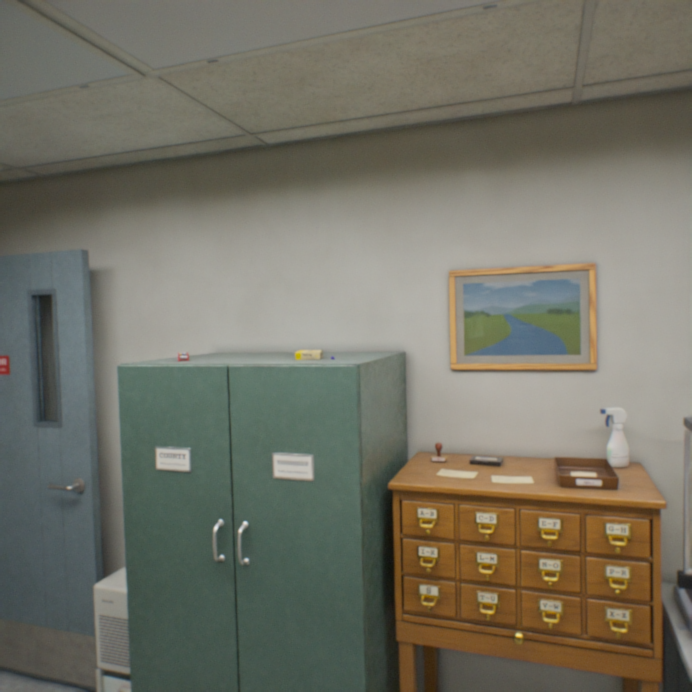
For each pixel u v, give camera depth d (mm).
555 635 1732
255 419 1822
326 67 1704
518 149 2121
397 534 1875
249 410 1827
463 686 2279
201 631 1924
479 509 1779
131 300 2710
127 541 2007
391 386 2073
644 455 2031
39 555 2726
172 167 2604
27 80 1721
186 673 1951
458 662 2281
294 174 2413
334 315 2384
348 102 1984
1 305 2732
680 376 1983
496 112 2121
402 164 2263
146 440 1961
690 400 1976
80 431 2612
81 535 2638
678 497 2002
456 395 2236
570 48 1625
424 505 1835
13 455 2750
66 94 1841
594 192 2044
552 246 2098
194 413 1894
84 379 2591
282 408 1790
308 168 2392
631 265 2017
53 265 2619
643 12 1440
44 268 2637
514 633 1764
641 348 2018
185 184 2586
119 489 2783
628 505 1634
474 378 2210
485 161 2161
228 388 1853
